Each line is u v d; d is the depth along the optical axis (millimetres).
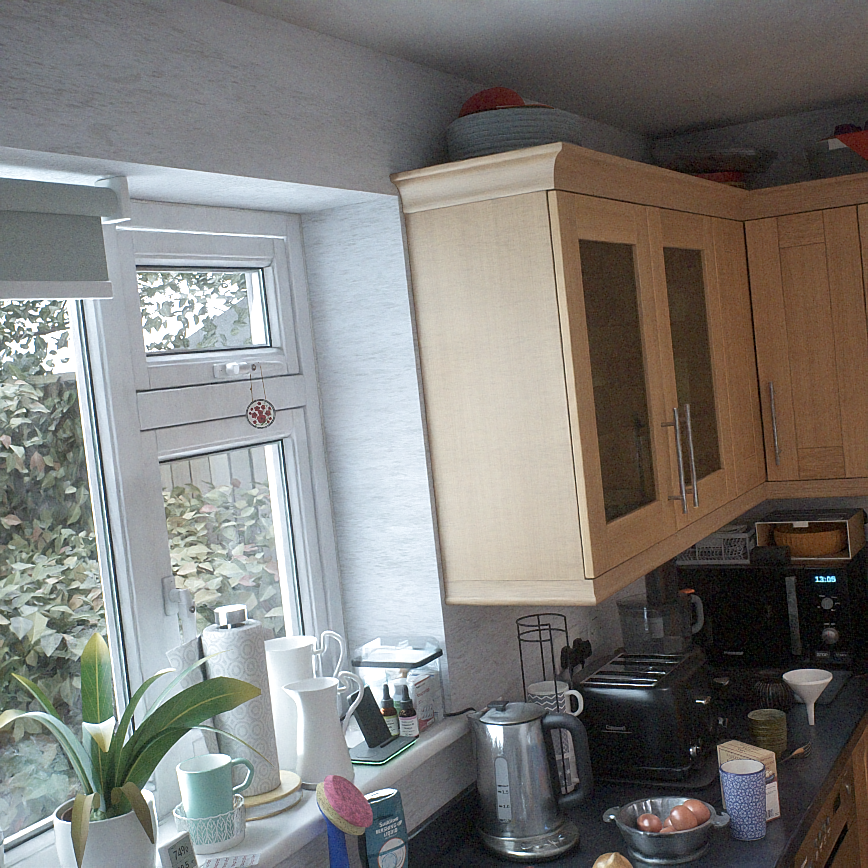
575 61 2624
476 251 2341
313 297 2506
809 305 3325
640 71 2793
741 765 2313
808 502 3694
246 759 1931
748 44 2637
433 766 2369
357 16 2111
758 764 2292
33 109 1587
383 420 2457
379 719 2312
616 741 2610
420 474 2429
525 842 2300
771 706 2937
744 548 3521
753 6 2325
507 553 2375
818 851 2469
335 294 2480
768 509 3753
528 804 2311
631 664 2796
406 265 2403
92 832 1715
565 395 2285
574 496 2297
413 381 2415
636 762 2592
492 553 2390
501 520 2374
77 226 1805
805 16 2445
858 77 3141
